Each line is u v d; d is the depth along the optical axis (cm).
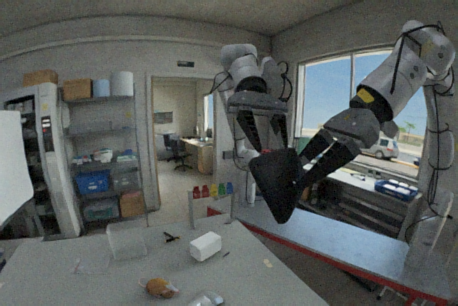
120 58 209.8
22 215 159.6
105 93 183.3
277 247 212.1
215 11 206.8
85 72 196.5
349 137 20.8
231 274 56.7
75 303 39.7
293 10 189.4
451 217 89.6
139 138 256.2
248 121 33.1
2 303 29.4
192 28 232.2
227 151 317.3
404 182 141.6
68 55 177.7
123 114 236.7
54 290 41.7
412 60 16.6
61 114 165.4
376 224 129.4
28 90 129.1
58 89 161.3
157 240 72.7
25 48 140.6
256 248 69.4
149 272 55.7
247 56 41.8
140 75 228.8
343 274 163.1
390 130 24.4
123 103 232.0
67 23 158.8
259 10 200.0
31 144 186.3
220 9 201.6
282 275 55.7
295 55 246.4
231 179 339.6
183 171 532.6
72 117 202.3
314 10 179.8
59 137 172.6
